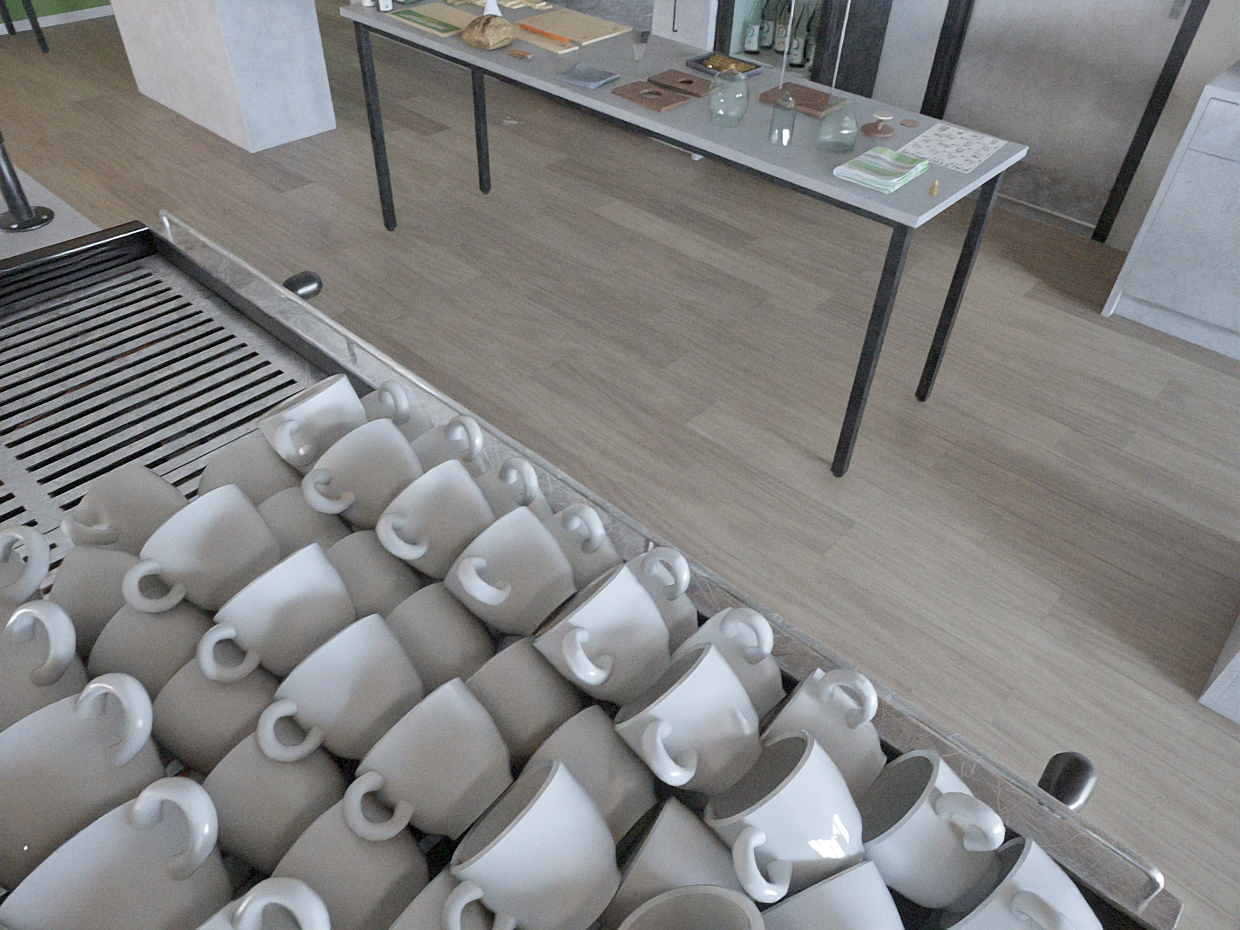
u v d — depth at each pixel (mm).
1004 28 4008
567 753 403
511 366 3154
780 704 497
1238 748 2094
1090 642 2316
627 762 409
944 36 4090
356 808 370
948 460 2851
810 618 2342
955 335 3416
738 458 2821
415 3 3371
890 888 422
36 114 4735
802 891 361
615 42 3095
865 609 2372
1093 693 2196
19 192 1906
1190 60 3509
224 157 4408
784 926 359
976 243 2671
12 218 1941
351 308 3403
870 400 3080
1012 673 2233
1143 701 2184
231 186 4165
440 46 3020
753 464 2801
